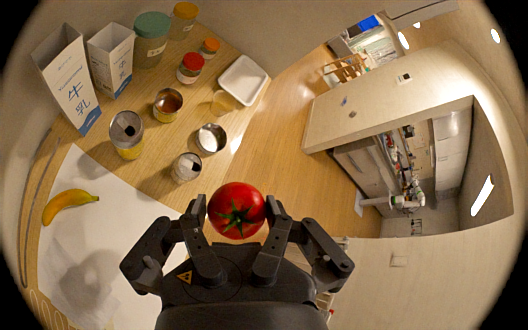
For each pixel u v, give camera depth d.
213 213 0.145
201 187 0.388
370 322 0.534
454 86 0.669
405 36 2.771
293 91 2.244
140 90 0.327
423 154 3.575
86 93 0.168
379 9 0.258
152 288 0.060
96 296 0.157
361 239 0.952
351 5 0.289
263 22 0.431
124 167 0.285
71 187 0.195
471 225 1.101
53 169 0.166
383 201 2.484
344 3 0.293
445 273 0.366
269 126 1.811
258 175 1.595
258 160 1.630
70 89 0.121
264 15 0.407
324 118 2.006
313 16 0.366
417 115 1.009
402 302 0.479
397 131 2.162
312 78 2.726
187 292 0.059
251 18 0.426
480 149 0.842
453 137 1.286
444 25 0.615
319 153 2.306
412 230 2.946
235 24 0.457
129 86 0.309
